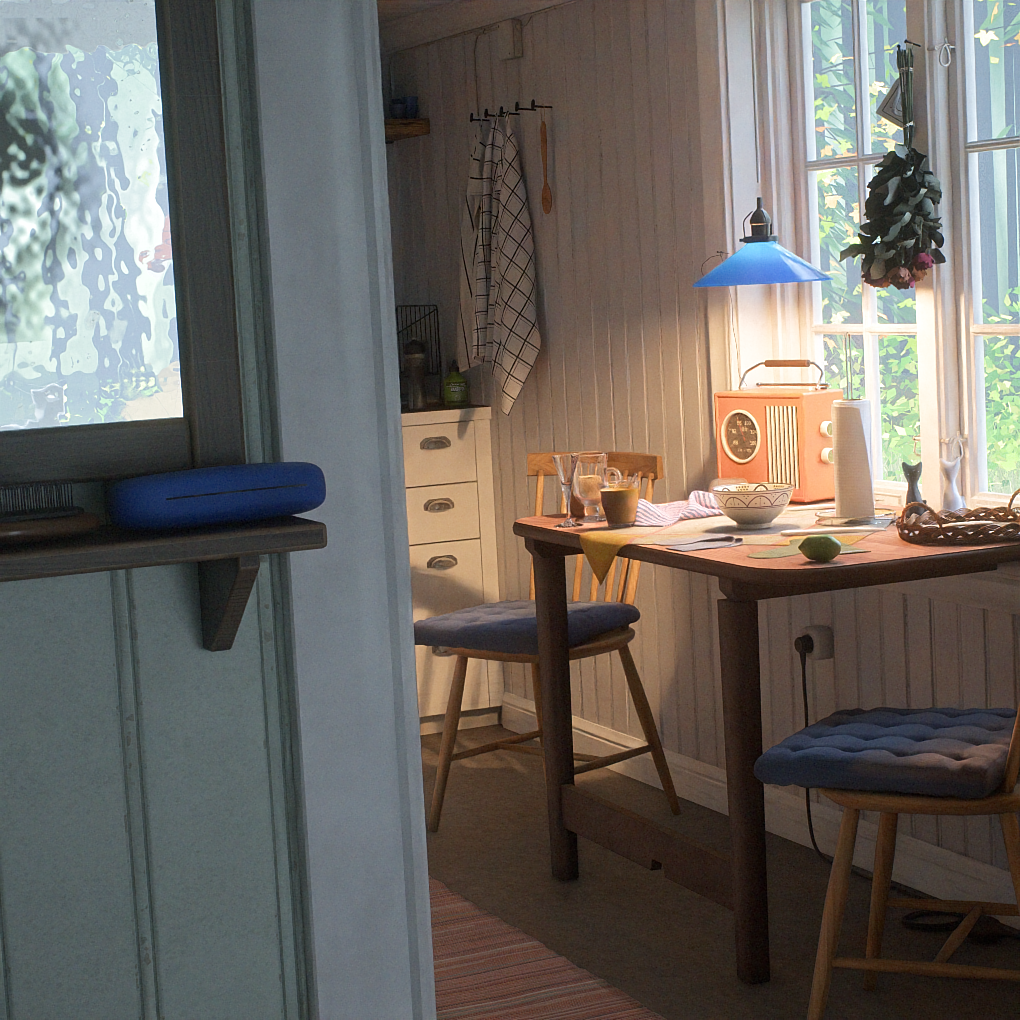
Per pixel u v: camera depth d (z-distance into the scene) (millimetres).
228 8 1624
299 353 1647
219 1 1623
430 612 6275
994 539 3997
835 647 4779
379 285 1669
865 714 3806
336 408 1664
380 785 1701
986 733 3613
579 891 4678
